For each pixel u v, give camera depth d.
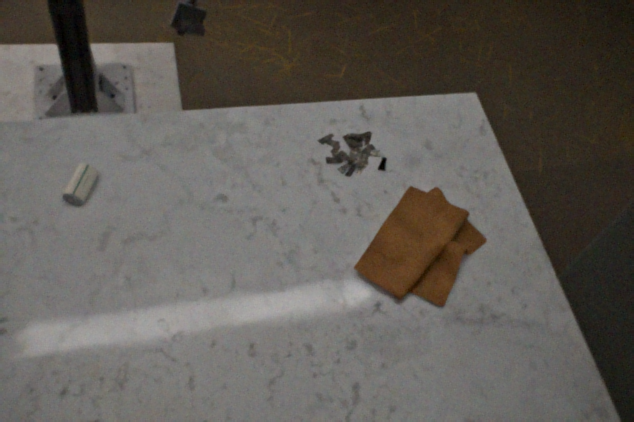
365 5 2.633
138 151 1.115
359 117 1.239
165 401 0.914
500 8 2.770
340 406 0.953
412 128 1.248
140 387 0.918
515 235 1.163
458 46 2.605
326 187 1.145
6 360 0.905
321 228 1.101
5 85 1.559
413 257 1.076
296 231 1.089
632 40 2.814
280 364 0.970
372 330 1.023
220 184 1.110
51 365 0.912
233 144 1.157
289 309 1.016
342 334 1.011
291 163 1.158
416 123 1.257
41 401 0.886
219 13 2.468
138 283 0.995
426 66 2.516
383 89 2.416
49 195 1.044
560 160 2.390
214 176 1.116
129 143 1.120
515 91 2.532
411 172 1.194
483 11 2.741
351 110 1.245
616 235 1.453
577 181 2.353
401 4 2.673
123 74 1.625
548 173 2.348
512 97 2.512
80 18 1.310
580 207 2.294
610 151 2.455
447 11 2.701
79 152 1.094
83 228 1.025
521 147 2.388
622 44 2.789
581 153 2.426
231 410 0.923
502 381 1.017
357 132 1.220
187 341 0.963
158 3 2.440
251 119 1.192
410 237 1.090
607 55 2.735
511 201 1.200
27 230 1.008
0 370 0.897
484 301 1.084
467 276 1.103
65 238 1.012
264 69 2.365
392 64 2.490
